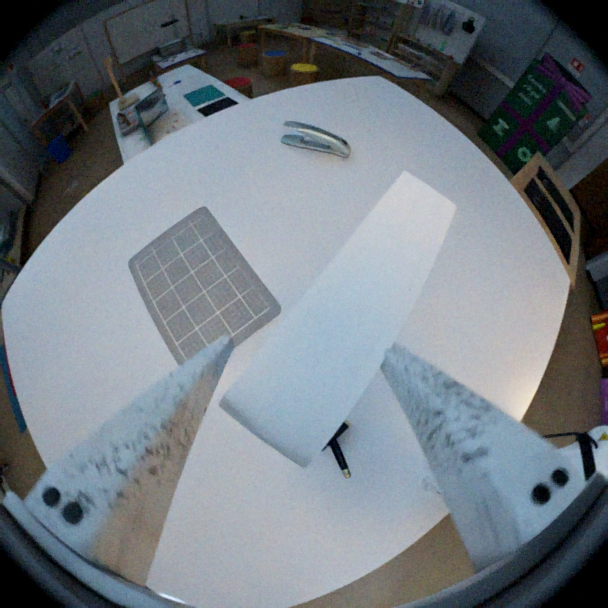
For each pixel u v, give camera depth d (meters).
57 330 0.372
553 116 0.886
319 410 0.071
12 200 0.966
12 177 0.802
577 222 0.815
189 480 0.336
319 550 0.311
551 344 0.470
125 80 1.936
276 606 0.235
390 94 0.684
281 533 0.320
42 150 1.236
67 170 1.435
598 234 1.581
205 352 0.079
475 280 0.486
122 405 0.358
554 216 0.730
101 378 0.364
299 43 2.411
